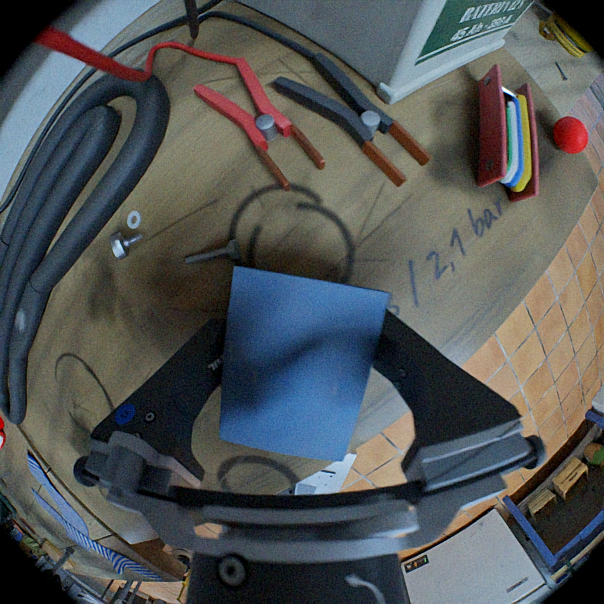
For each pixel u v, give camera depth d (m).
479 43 0.098
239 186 0.141
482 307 0.147
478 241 0.141
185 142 0.138
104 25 0.103
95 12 0.081
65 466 0.187
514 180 0.115
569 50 0.114
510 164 0.109
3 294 0.137
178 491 0.058
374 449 1.126
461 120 0.130
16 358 0.147
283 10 0.103
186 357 0.102
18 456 0.201
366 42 0.095
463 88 0.125
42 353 0.164
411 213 0.141
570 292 0.988
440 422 0.066
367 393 0.156
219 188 0.142
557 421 1.101
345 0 0.072
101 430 0.066
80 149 0.114
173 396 0.087
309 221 0.143
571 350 1.033
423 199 0.139
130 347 0.157
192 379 0.100
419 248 0.143
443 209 0.140
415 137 0.134
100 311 0.155
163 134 0.130
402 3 0.056
